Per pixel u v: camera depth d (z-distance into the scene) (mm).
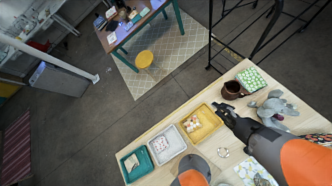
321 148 204
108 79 2568
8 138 3335
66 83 2366
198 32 2083
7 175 2886
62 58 3509
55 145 2585
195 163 742
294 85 1411
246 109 835
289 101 763
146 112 2016
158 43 2340
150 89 2115
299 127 713
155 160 915
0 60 3091
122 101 2265
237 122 330
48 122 2898
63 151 2451
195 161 766
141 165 984
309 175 185
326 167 179
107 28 1765
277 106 626
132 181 933
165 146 945
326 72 1342
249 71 831
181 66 2021
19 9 2921
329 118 1234
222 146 824
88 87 2729
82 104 2642
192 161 763
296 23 1584
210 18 999
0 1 2692
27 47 1651
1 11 2804
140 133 1947
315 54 1422
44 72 2020
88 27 3471
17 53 3040
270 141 248
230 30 1887
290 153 216
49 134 2759
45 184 2376
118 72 2519
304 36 1512
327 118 1239
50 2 3045
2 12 2822
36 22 3000
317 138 613
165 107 1918
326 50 1395
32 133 3006
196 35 2080
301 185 190
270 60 1573
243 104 849
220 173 787
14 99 3874
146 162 974
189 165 707
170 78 2033
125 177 966
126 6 1644
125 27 1615
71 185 2147
